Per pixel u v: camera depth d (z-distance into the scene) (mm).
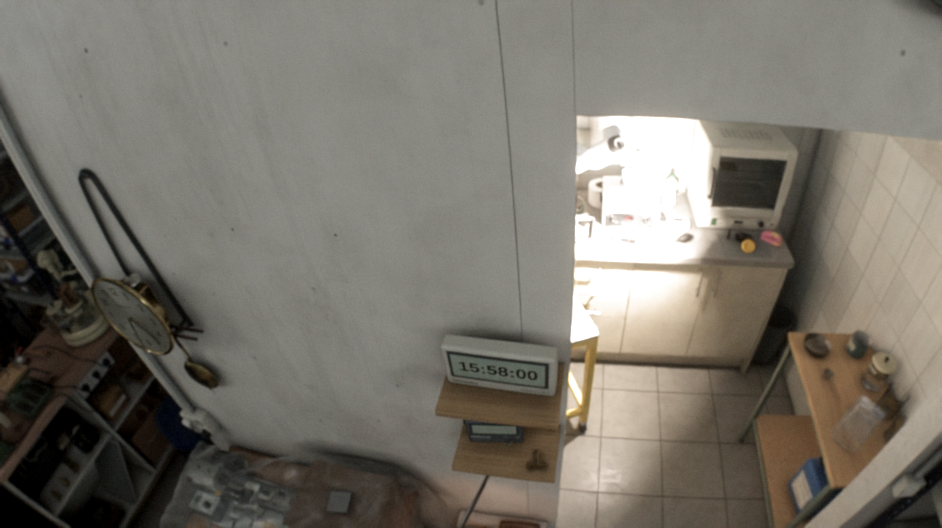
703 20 460
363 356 1010
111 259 1043
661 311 2399
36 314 2725
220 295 1005
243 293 976
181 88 677
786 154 1884
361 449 1326
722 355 2494
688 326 2419
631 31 491
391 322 913
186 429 2225
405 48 569
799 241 2392
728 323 2339
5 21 649
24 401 1708
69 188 912
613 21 490
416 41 560
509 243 728
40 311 2679
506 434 961
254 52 613
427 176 685
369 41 572
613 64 522
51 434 1917
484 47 547
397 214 743
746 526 1861
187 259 954
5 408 1714
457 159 656
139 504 2193
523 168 641
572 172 627
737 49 468
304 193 759
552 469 922
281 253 865
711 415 2385
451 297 831
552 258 726
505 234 719
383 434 1227
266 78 637
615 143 1842
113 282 919
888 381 1436
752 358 2597
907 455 868
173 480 2459
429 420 1120
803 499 1588
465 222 722
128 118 740
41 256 1808
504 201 682
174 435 2197
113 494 2192
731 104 510
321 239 816
